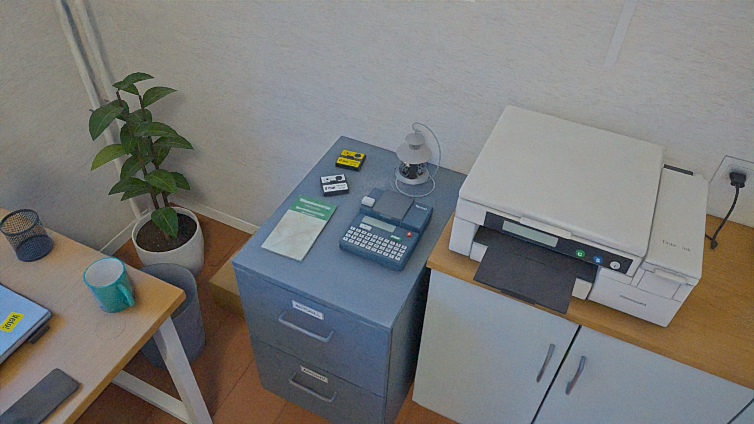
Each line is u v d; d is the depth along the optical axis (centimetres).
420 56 148.5
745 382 107.5
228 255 232.0
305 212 152.2
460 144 160.9
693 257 105.0
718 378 113.4
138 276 130.0
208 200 240.5
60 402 107.0
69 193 201.9
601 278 112.6
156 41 191.4
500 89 144.0
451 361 153.6
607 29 123.0
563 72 133.6
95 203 214.8
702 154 131.1
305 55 165.9
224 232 241.3
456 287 132.5
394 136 170.3
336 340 141.8
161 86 188.8
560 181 117.2
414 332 160.0
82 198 208.1
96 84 197.2
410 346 161.6
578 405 140.3
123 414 182.6
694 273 102.2
